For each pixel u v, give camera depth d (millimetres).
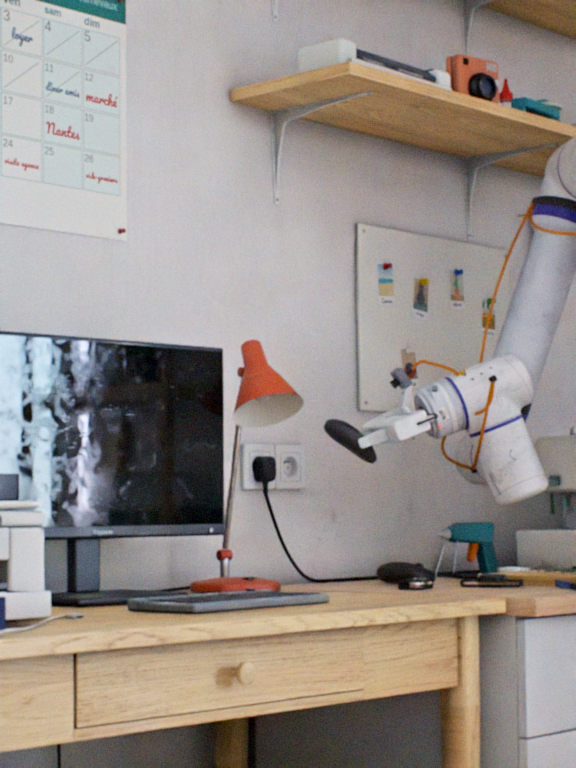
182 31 2910
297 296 3093
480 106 3074
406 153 3359
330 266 3167
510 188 3623
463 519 3432
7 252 2600
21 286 2617
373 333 3235
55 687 1919
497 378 2963
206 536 2885
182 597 2341
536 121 3208
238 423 2717
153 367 2588
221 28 2983
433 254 3390
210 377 2670
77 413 2480
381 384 3244
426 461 3351
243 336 2981
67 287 2686
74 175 2705
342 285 3190
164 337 2838
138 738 2744
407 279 3323
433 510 3359
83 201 2716
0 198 2591
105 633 1930
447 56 3480
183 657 2065
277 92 2924
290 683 2205
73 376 2479
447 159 3460
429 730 2639
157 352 2596
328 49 2910
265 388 2654
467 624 2492
